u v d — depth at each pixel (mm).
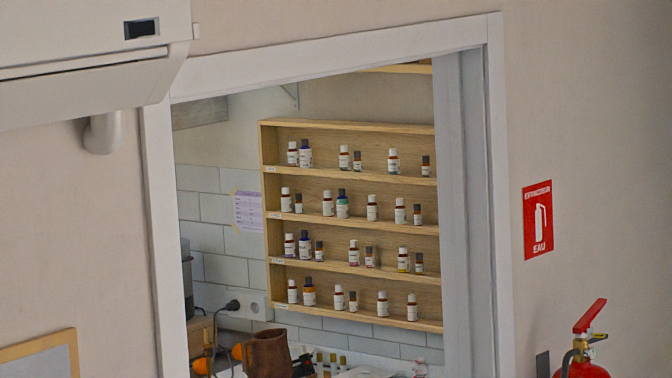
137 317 2532
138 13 2215
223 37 2640
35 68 2096
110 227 2473
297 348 4787
